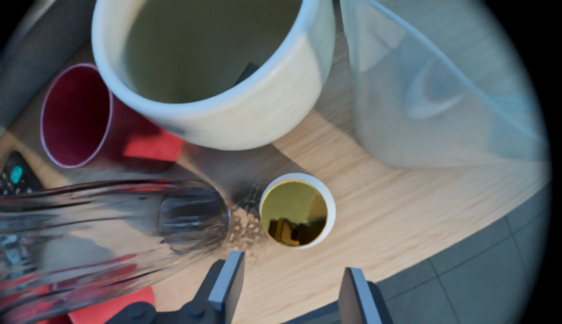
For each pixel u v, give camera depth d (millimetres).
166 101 192
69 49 295
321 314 810
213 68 232
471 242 872
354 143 221
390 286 946
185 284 263
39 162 317
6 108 310
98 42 127
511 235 832
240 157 246
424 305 915
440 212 204
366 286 102
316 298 231
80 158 209
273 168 239
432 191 206
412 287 926
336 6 222
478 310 862
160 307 271
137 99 120
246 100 111
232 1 197
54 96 188
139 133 196
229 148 165
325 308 806
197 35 212
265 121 134
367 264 219
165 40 192
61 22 255
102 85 212
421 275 918
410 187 210
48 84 312
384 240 216
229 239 250
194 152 258
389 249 215
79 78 192
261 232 242
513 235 830
